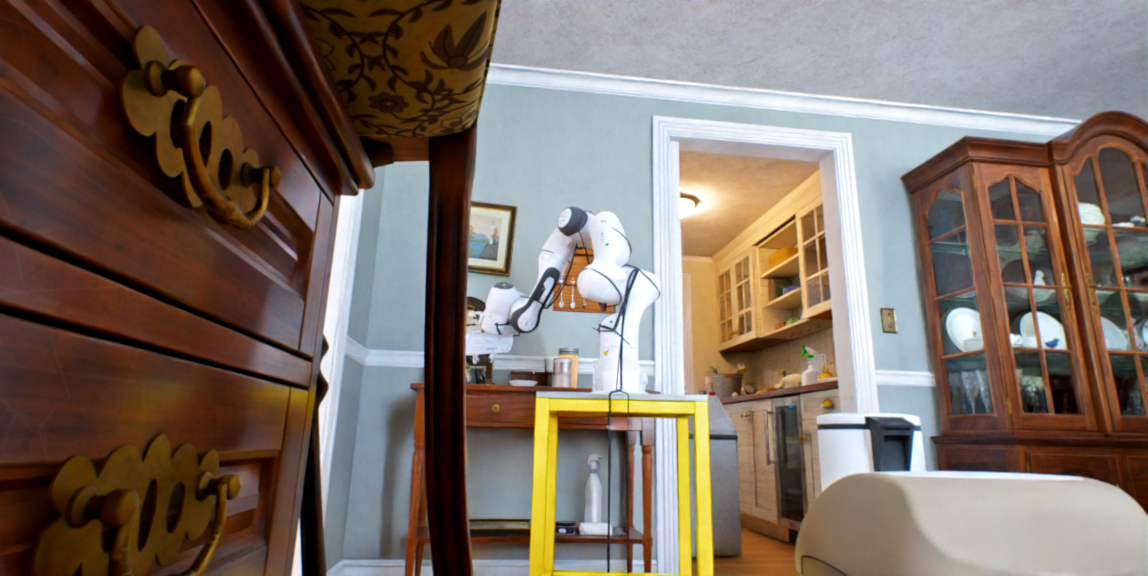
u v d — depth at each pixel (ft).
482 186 9.081
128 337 0.713
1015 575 1.849
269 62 1.039
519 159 9.268
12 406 0.542
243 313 1.019
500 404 7.145
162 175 0.800
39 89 0.588
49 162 0.570
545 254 6.923
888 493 2.082
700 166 12.694
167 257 0.779
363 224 7.749
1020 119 10.524
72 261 0.631
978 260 8.385
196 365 0.871
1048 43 8.594
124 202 0.685
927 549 1.900
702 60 9.168
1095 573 1.863
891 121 10.331
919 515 1.956
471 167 1.746
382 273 8.561
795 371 15.627
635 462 8.361
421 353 8.284
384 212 8.786
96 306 0.651
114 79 0.680
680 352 8.966
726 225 16.103
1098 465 7.539
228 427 0.986
